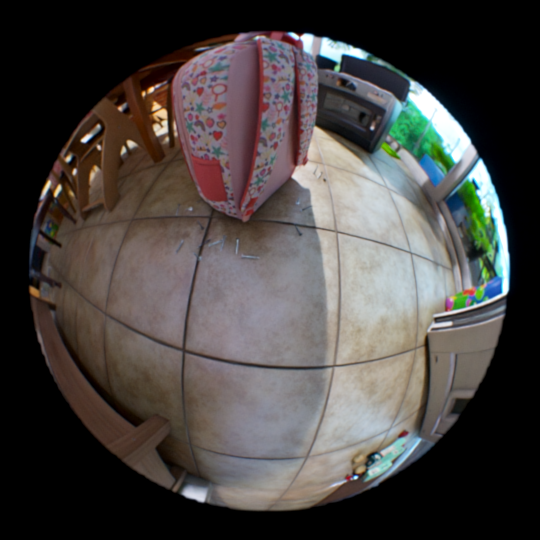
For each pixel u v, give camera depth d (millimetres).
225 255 333
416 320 303
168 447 140
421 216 450
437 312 309
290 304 308
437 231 443
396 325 299
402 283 336
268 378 260
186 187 399
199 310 294
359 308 310
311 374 264
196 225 354
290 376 262
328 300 314
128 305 281
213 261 328
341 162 487
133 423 145
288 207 382
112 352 229
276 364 270
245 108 113
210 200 266
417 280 342
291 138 250
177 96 74
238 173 214
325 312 306
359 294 320
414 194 507
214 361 264
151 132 301
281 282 321
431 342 246
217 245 340
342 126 535
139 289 296
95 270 297
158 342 265
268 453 181
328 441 193
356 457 132
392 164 587
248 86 79
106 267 305
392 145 720
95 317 249
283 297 312
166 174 426
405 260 361
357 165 497
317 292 318
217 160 178
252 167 199
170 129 397
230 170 197
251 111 124
